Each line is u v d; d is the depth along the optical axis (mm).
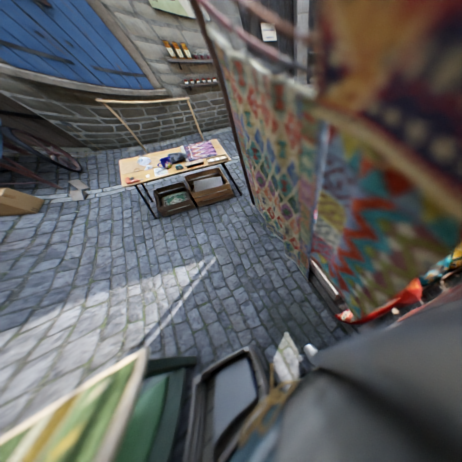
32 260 2441
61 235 2643
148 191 3192
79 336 1953
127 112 3674
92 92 3452
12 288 2270
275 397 1221
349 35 470
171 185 3009
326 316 2008
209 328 1928
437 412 203
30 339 1994
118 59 3272
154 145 4099
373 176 628
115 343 1889
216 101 4084
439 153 371
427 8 361
